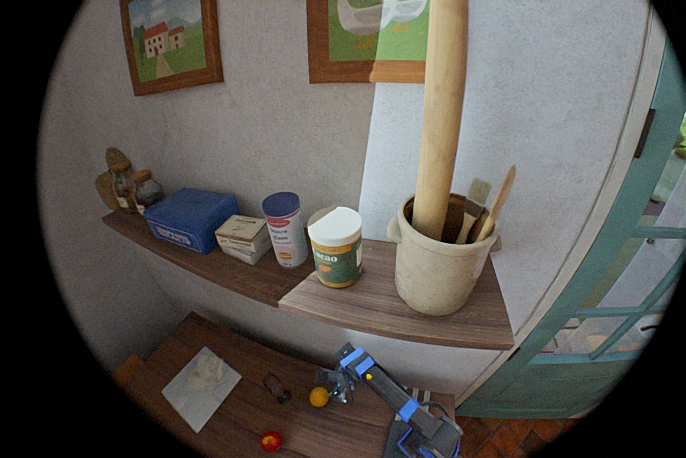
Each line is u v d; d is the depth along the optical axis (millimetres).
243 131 486
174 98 503
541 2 260
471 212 347
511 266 461
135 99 549
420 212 310
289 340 917
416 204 315
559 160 347
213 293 929
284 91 424
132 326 1004
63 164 696
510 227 423
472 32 308
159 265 1037
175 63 443
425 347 676
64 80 649
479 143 376
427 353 693
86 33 503
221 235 416
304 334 839
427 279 291
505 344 267
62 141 683
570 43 270
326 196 500
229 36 401
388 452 482
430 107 253
